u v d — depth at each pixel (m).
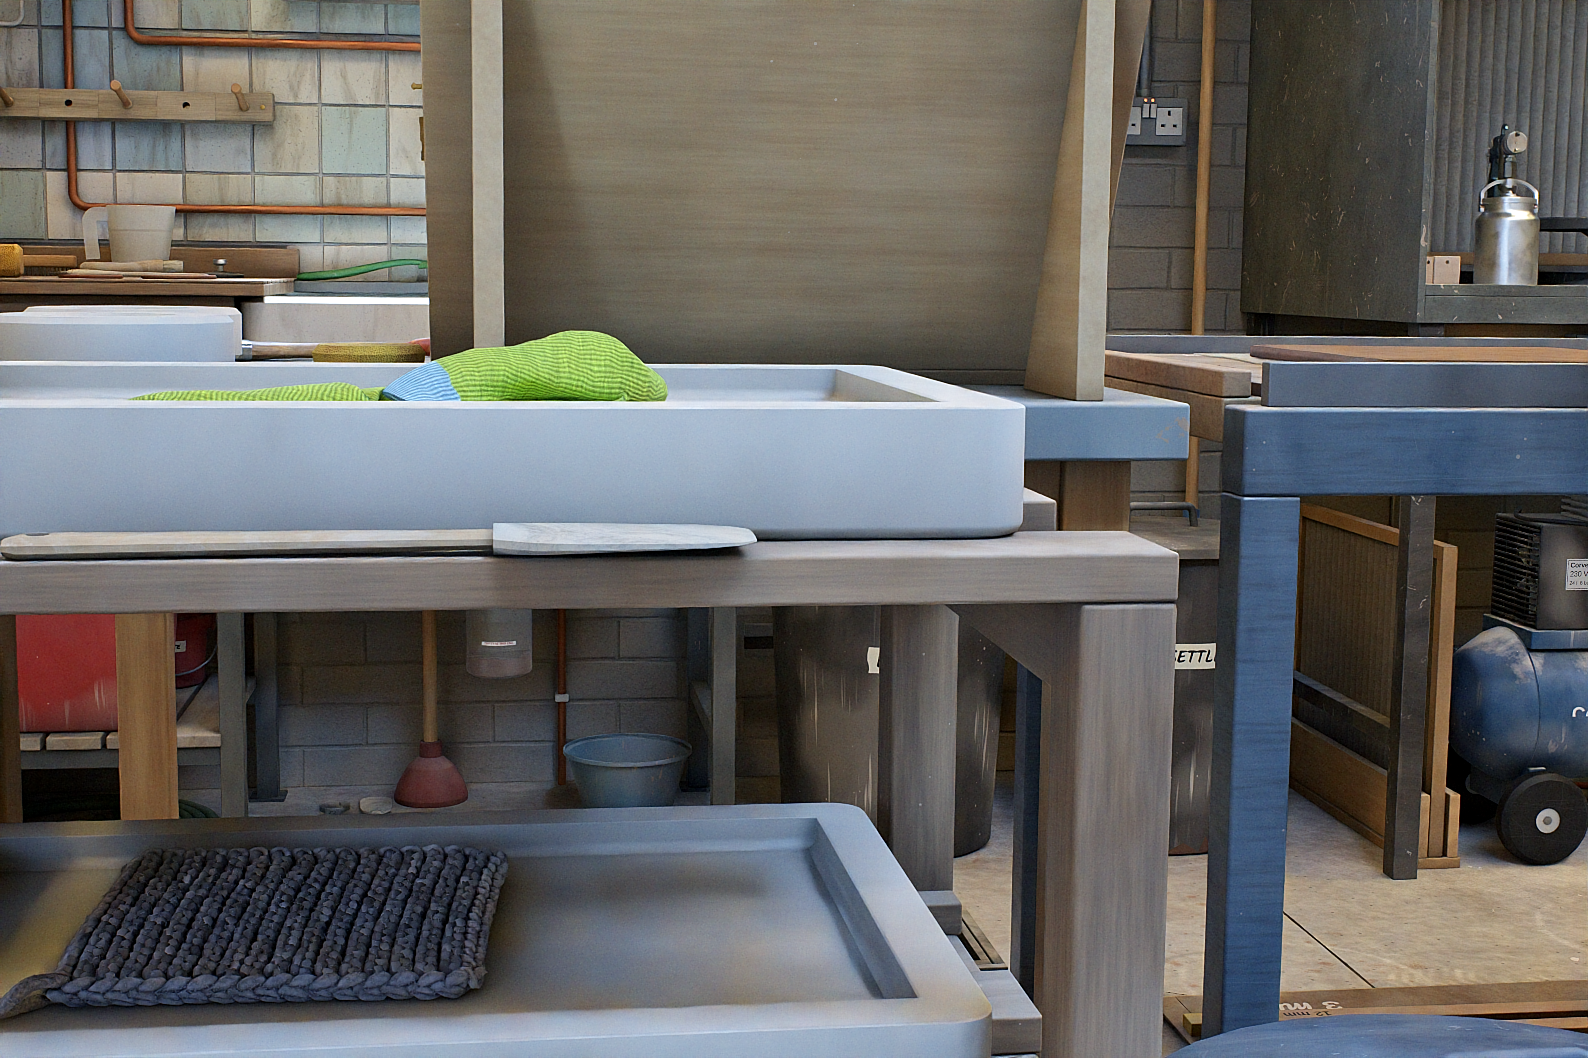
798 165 1.316
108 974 0.928
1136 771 0.823
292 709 3.649
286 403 0.811
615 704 3.728
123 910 1.015
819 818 1.186
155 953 0.955
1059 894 0.847
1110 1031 0.835
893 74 1.287
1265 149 3.665
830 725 3.220
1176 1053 1.221
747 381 1.154
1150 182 3.746
